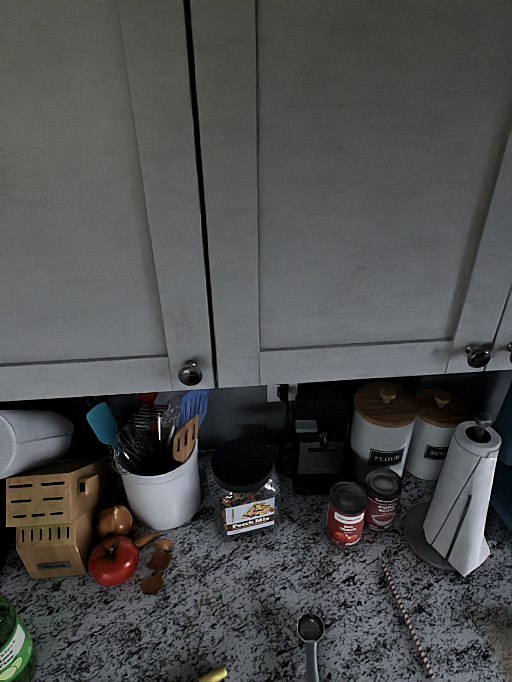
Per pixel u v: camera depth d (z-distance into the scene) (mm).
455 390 1121
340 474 1045
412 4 417
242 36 412
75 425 1078
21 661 704
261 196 502
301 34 422
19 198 481
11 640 674
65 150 459
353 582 878
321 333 609
